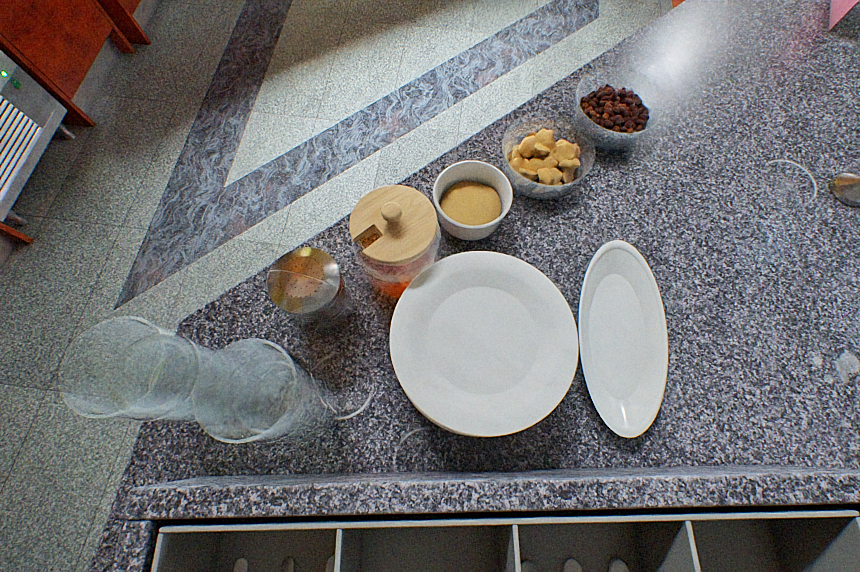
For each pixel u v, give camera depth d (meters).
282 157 1.628
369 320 0.460
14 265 1.448
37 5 1.403
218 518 0.328
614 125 0.525
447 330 0.389
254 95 1.740
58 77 1.501
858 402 0.435
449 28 1.900
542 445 0.416
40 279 1.430
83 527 1.163
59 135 1.653
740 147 0.554
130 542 0.291
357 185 1.586
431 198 0.519
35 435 1.249
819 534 0.335
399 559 0.372
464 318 0.393
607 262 0.476
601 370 0.438
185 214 1.530
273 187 1.577
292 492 0.304
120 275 1.439
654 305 0.454
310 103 1.729
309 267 0.382
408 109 1.724
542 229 0.505
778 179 0.536
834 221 0.514
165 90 1.744
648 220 0.511
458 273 0.403
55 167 1.597
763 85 0.595
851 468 0.412
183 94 1.737
